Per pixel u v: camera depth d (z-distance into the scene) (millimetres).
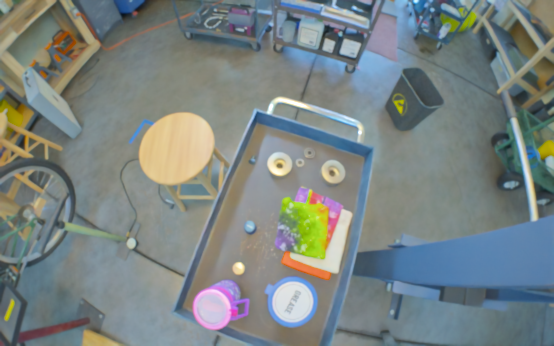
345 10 1485
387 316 1090
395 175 1447
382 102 1700
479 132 1641
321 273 541
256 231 598
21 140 1511
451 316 1057
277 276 552
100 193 1347
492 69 2092
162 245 1238
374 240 1274
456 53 2120
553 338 835
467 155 1534
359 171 673
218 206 593
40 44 1540
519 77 1574
